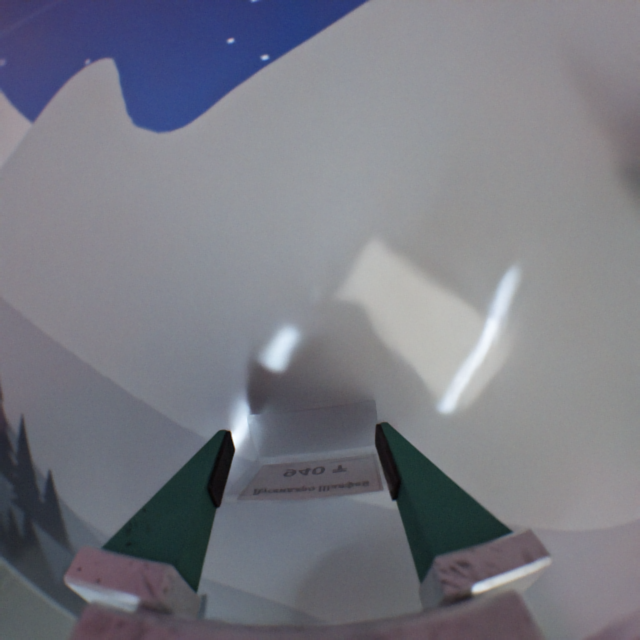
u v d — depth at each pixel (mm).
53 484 155
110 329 128
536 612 151
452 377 121
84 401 137
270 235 117
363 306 119
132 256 122
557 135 99
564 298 112
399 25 96
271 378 126
